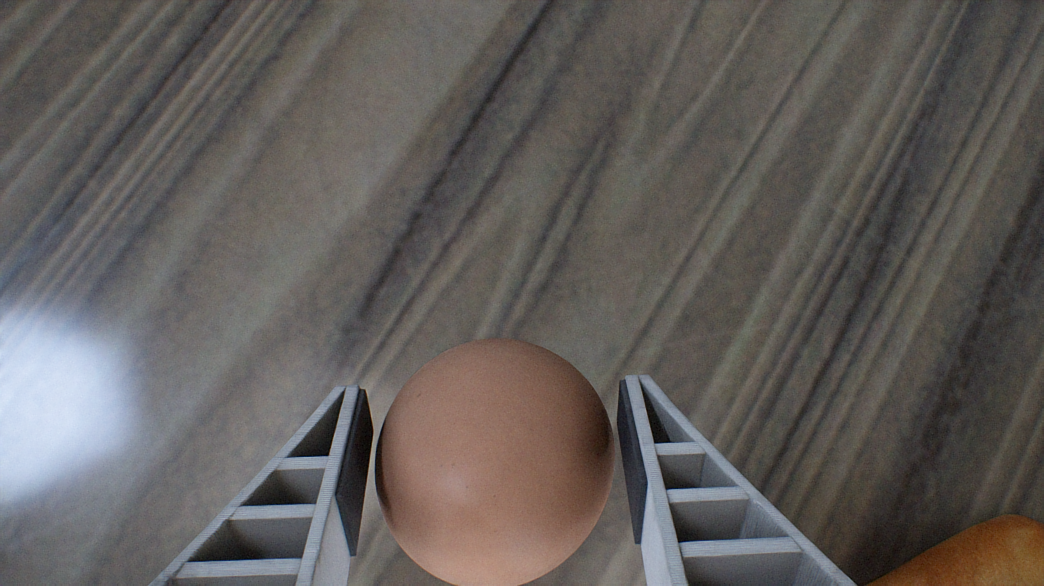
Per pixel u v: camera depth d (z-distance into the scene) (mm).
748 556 104
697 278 361
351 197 348
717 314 359
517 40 375
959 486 357
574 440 124
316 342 333
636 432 124
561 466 120
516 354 134
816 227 375
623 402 132
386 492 123
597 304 352
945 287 377
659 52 384
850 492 349
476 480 113
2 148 332
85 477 309
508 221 355
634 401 130
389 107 359
